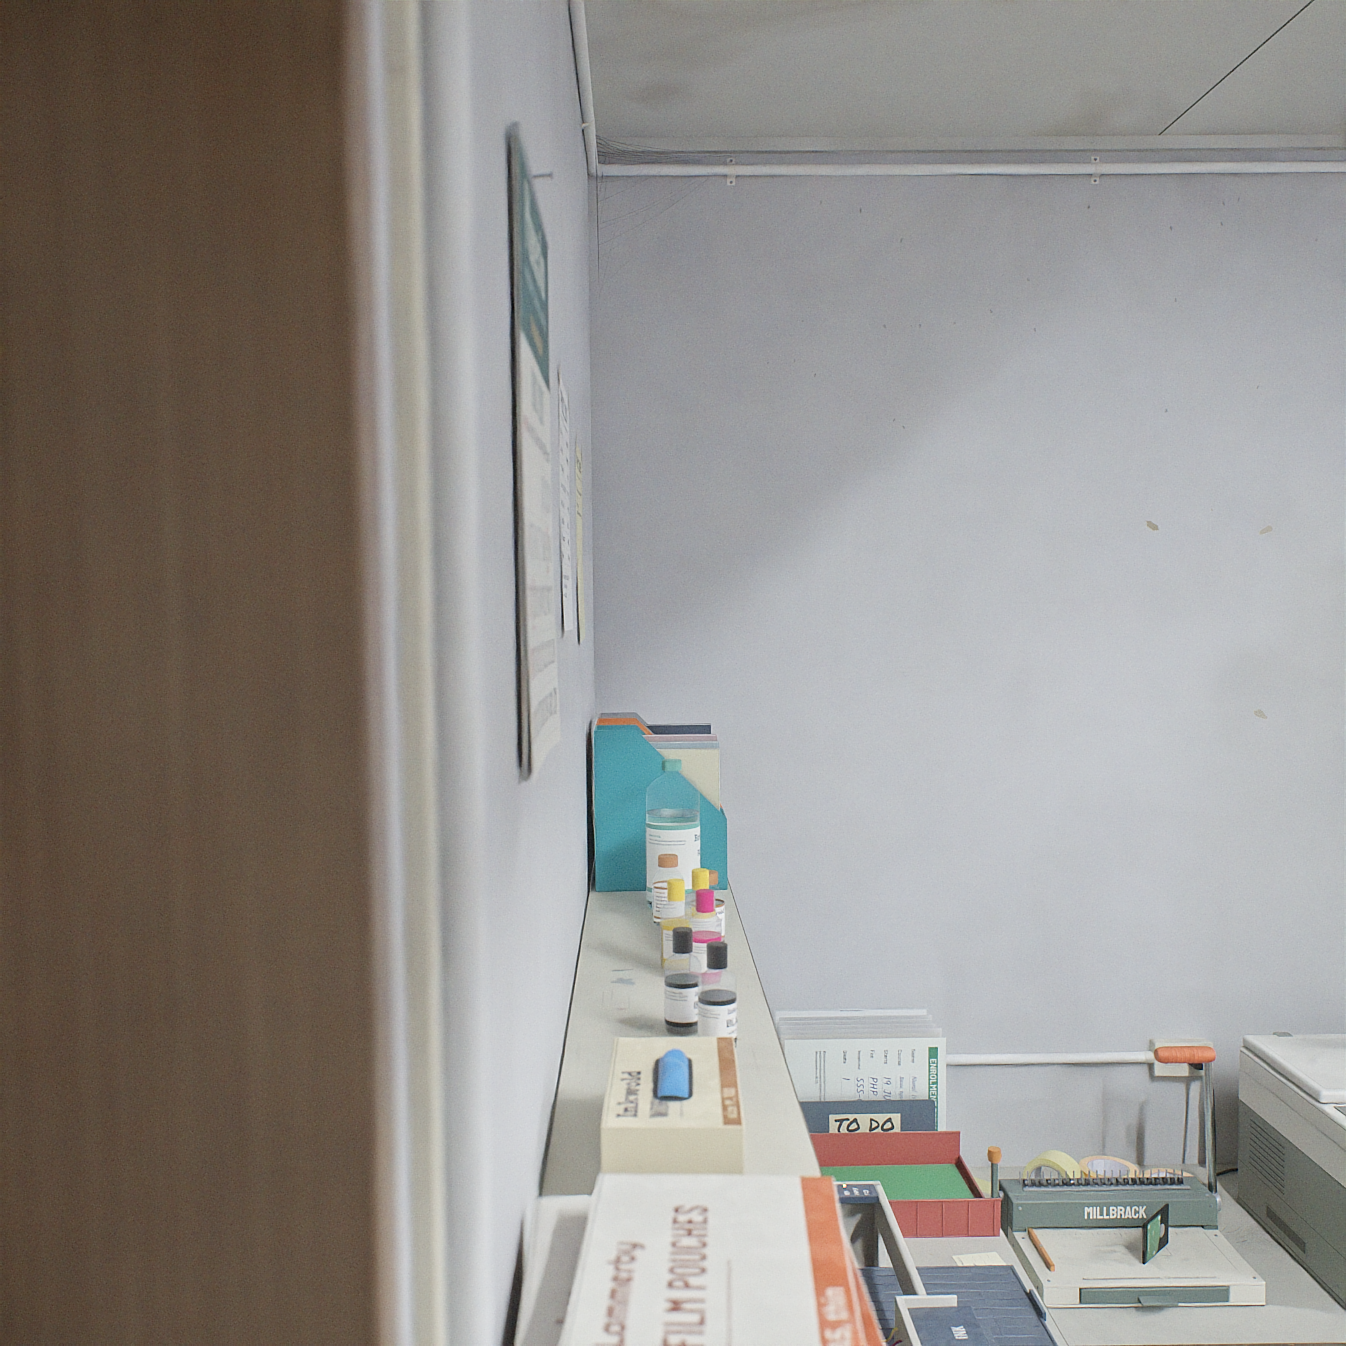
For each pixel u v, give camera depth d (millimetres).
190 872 395
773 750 2646
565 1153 1161
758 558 2620
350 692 393
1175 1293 2177
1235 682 2663
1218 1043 2712
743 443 2604
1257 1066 2462
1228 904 2693
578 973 1705
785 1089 1304
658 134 2528
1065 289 2601
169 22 379
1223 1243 2309
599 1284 773
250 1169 402
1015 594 2639
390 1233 419
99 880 394
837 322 2593
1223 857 2687
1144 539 2639
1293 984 2708
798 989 2680
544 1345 764
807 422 2605
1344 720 2674
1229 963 2702
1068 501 2629
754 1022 1506
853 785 2656
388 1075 417
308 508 389
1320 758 2678
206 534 389
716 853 2166
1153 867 2684
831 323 2593
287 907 397
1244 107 2429
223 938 397
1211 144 2573
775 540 2618
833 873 2667
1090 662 2652
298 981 398
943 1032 2695
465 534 527
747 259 2580
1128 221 2596
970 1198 2094
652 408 2594
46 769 392
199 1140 401
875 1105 2387
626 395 2591
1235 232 2603
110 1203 401
